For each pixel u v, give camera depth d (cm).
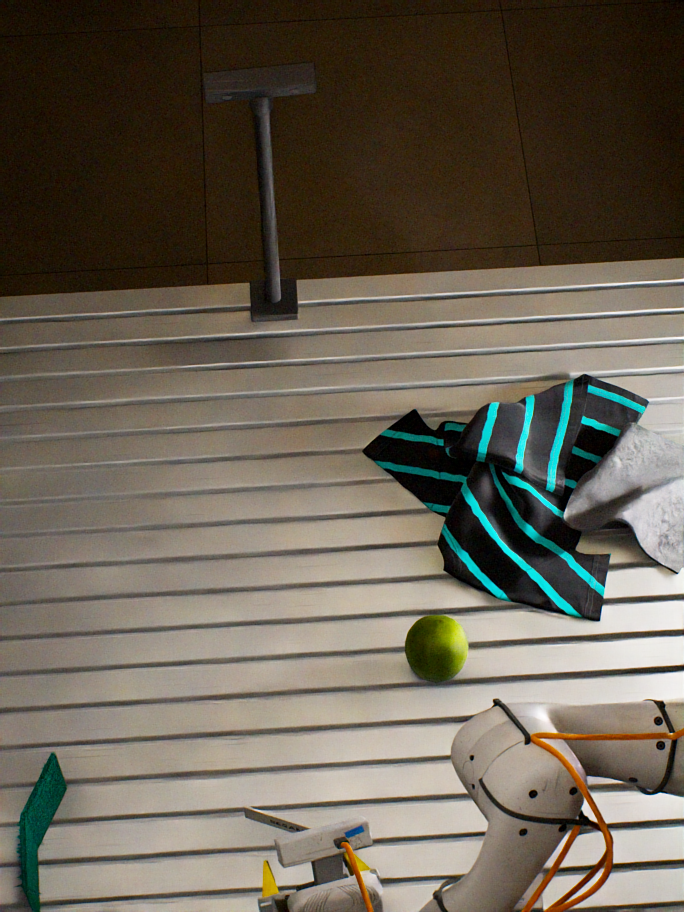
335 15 378.5
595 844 202.6
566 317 241.6
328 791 206.2
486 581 219.6
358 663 214.6
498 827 156.7
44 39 375.5
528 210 350.4
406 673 213.9
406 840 204.0
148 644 216.1
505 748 157.7
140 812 205.0
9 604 220.1
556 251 345.0
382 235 347.4
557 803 156.8
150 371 237.7
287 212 350.6
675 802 205.1
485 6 379.5
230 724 210.6
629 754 165.7
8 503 227.3
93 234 348.2
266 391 235.3
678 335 239.4
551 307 242.0
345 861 196.1
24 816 195.2
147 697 212.5
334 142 360.0
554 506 224.8
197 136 361.1
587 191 352.8
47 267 344.0
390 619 217.7
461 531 221.9
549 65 370.5
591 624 217.1
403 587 219.9
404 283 244.3
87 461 229.8
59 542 223.6
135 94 367.2
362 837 182.0
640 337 239.3
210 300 243.1
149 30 376.6
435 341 239.2
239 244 346.6
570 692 212.4
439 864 201.5
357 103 365.4
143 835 203.6
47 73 370.5
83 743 210.3
